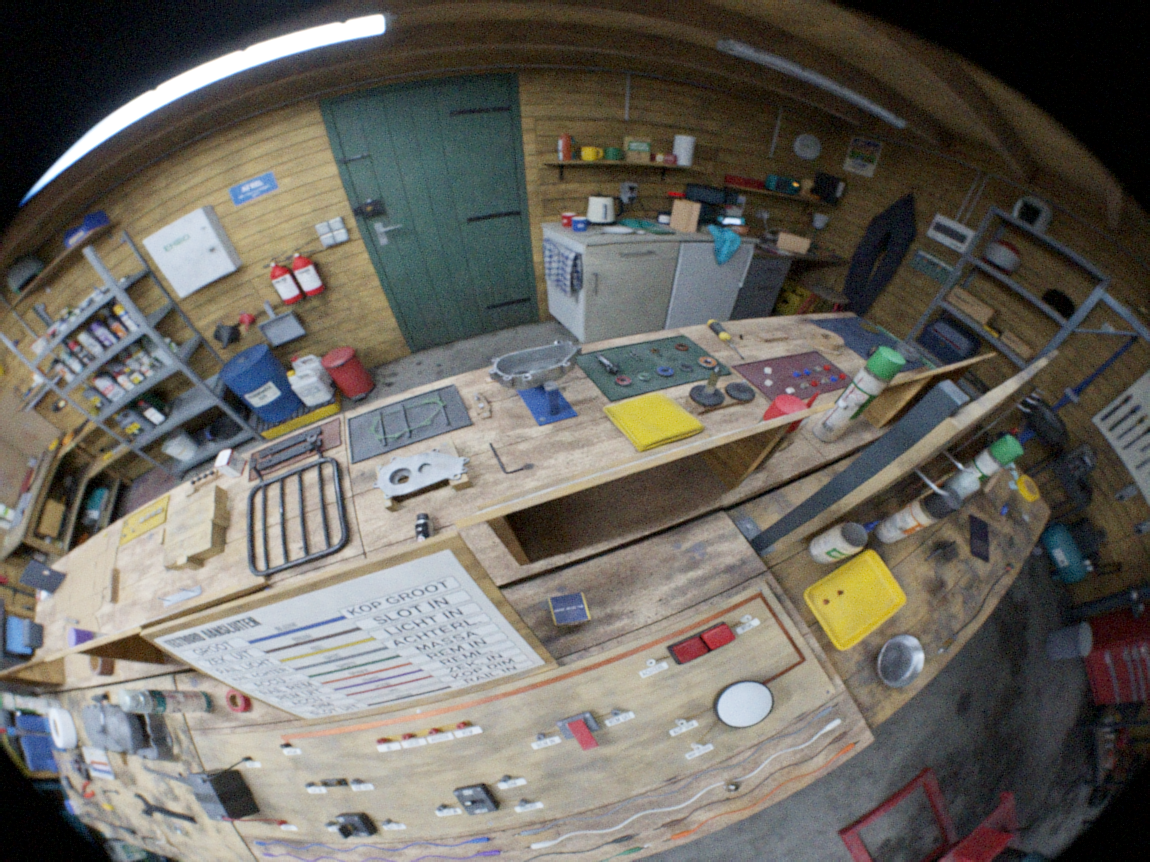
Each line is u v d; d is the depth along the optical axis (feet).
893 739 3.025
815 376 2.787
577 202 5.069
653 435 2.258
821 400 2.619
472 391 2.619
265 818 0.806
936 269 4.577
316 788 1.033
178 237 2.208
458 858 0.900
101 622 1.353
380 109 2.106
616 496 2.119
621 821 1.095
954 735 2.787
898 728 3.116
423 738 1.303
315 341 5.887
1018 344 3.449
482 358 7.191
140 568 1.706
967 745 2.591
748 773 1.219
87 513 4.001
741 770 1.234
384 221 4.251
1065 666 2.784
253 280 3.994
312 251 3.964
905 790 2.352
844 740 1.256
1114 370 1.908
